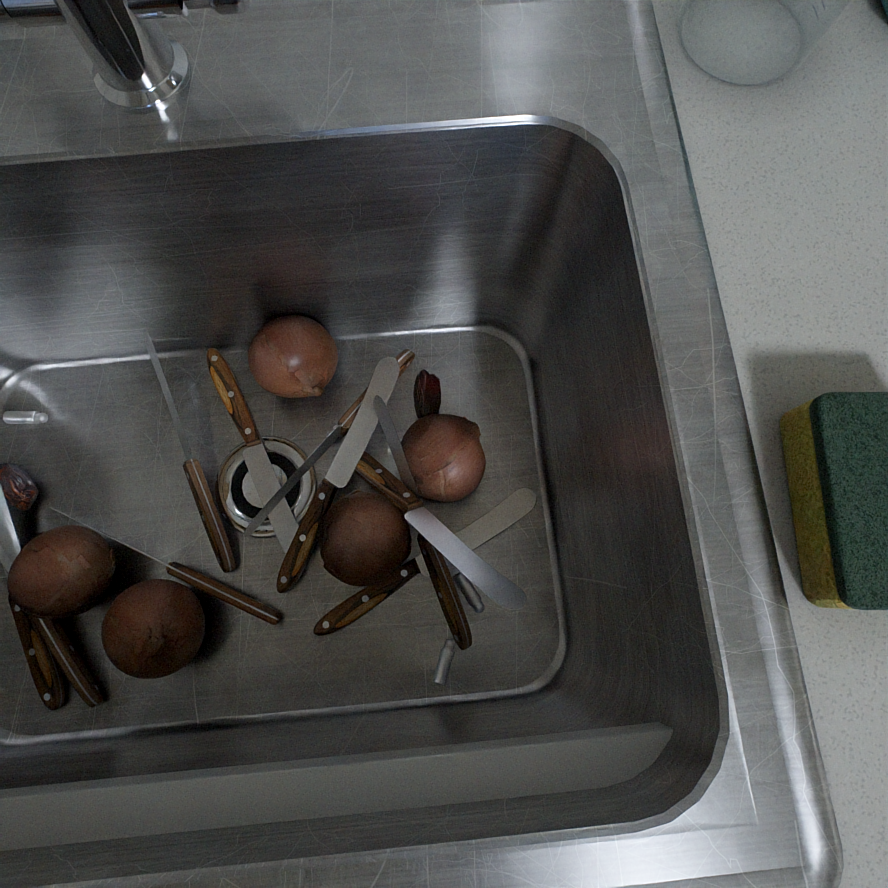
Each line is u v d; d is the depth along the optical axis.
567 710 0.416
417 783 0.291
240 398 0.532
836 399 0.262
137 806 0.287
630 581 0.356
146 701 0.485
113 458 0.531
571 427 0.446
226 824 0.286
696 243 0.310
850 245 0.315
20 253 0.397
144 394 0.545
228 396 0.532
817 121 0.333
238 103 0.330
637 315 0.317
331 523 0.460
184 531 0.516
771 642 0.265
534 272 0.459
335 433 0.506
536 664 0.493
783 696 0.260
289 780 0.291
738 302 0.307
